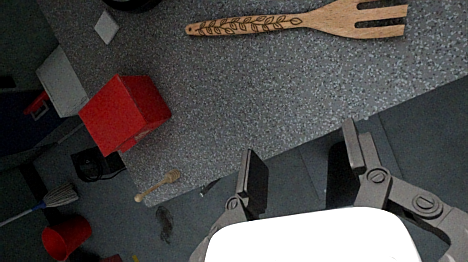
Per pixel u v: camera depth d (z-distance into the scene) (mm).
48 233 2025
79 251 2256
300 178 1340
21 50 803
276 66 367
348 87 338
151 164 501
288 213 1413
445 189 1104
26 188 2120
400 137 1122
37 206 1875
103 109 412
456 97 1016
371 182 126
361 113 340
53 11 504
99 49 483
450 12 283
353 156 137
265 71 375
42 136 1709
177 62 426
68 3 485
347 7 312
